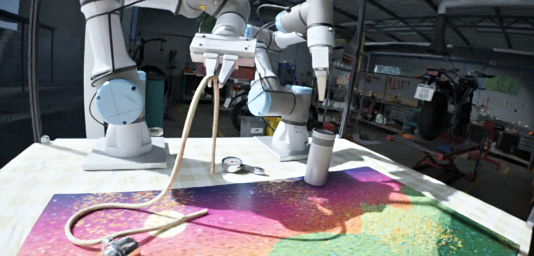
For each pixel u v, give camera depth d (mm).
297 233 349
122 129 479
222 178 505
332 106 5132
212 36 379
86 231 259
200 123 4260
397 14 5288
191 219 344
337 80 9235
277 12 7275
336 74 9353
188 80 6555
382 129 6542
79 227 261
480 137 5822
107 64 343
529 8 2488
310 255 301
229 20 388
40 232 225
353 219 402
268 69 667
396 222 398
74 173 394
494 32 4238
